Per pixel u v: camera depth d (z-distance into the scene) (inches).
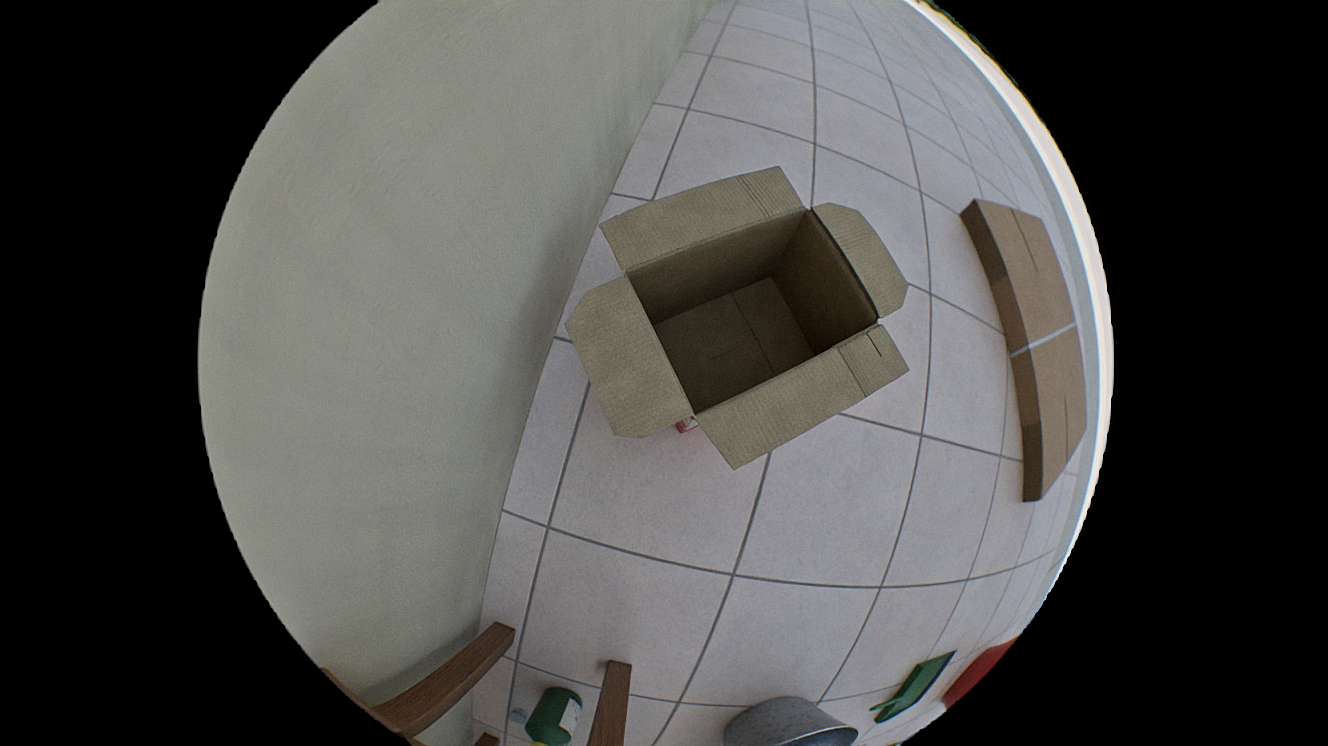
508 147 15.34
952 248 33.46
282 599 3.98
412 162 9.80
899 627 24.42
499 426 24.14
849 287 22.12
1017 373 29.39
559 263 27.18
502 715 21.94
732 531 27.32
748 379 29.82
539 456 28.50
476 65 10.07
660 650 24.89
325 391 8.73
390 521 13.08
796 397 19.16
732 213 21.81
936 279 32.41
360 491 10.94
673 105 36.79
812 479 28.19
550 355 30.26
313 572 7.12
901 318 31.31
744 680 23.94
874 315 20.93
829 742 15.50
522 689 23.26
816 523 27.37
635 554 26.94
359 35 3.24
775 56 40.47
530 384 28.15
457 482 19.48
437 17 6.12
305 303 7.15
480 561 24.38
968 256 33.36
